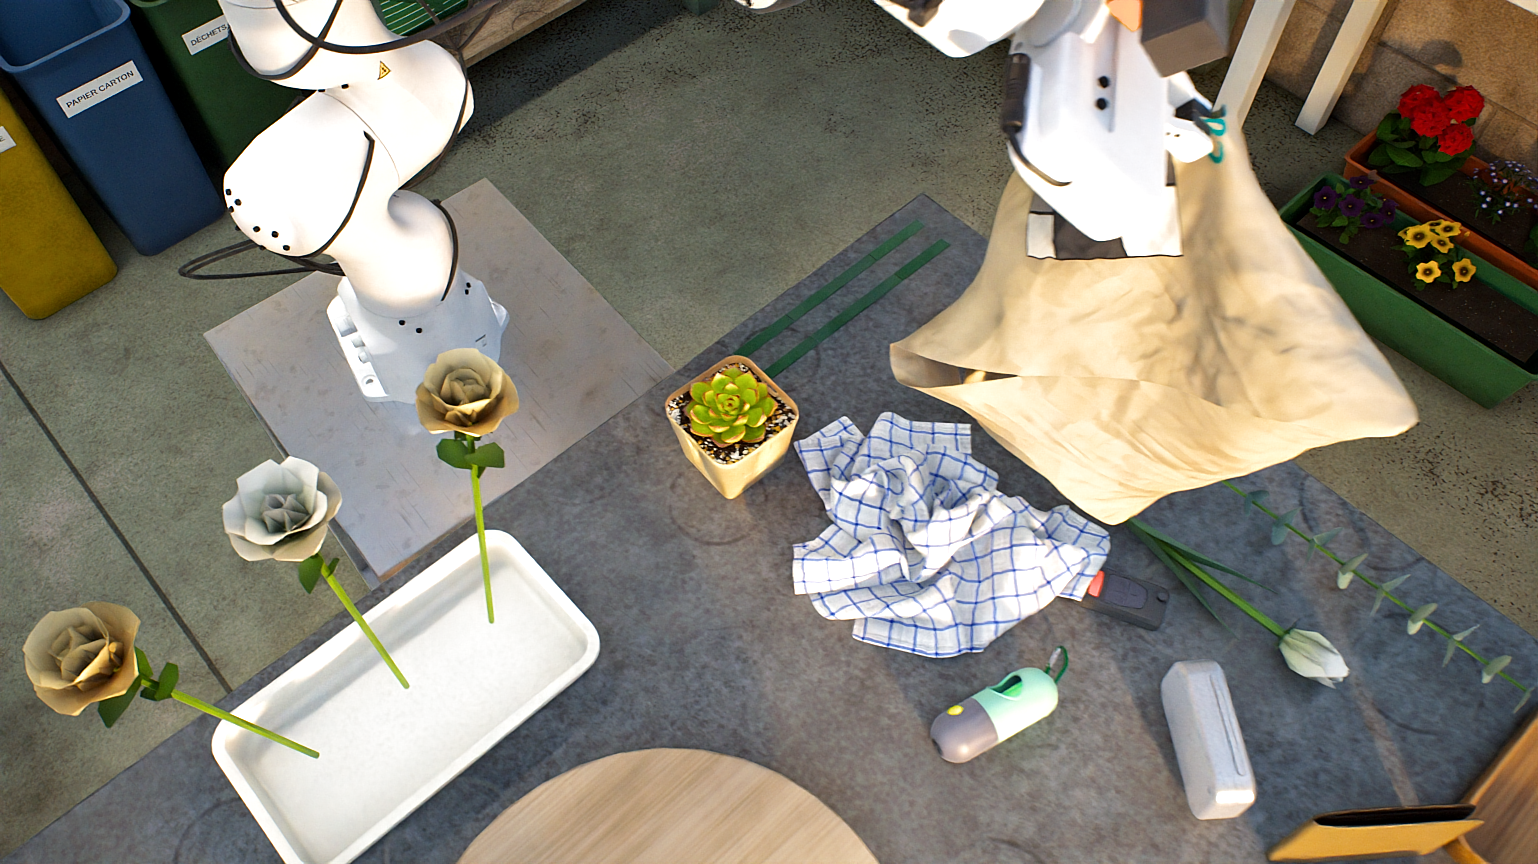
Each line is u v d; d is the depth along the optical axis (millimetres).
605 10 2825
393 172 1106
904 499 1017
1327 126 2578
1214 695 910
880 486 1055
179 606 2015
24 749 1887
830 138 2583
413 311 1251
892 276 1215
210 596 2024
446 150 1151
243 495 705
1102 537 1043
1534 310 2159
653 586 1035
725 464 1009
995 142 2568
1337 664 950
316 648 1010
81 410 2234
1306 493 1074
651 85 2683
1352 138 2557
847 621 1015
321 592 2024
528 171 2546
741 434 1019
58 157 2526
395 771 949
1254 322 659
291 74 978
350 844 920
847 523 1041
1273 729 960
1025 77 568
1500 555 2026
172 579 2042
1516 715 963
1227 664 989
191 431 2204
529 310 1437
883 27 2775
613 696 983
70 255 2298
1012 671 989
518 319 1430
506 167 2553
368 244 1135
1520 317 2132
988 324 854
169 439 2195
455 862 914
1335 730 958
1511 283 2164
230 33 1010
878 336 1176
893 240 1241
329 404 1368
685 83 2684
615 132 2604
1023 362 838
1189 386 733
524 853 866
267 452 2177
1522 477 2107
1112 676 985
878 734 962
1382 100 2479
